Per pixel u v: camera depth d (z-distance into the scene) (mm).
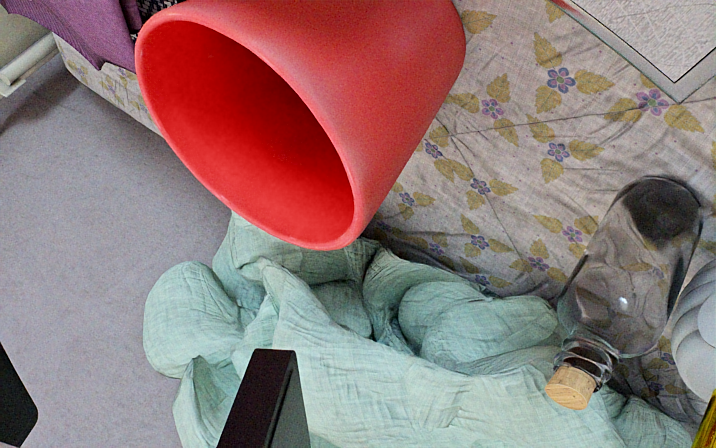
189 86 223
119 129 561
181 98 224
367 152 166
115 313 444
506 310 302
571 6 166
